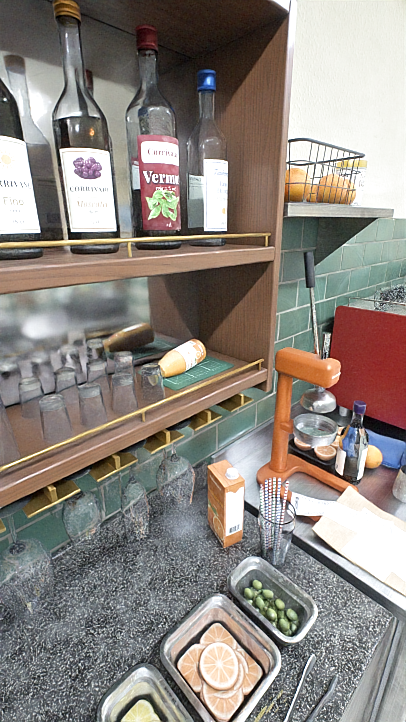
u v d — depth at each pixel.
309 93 0.994
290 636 0.676
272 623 0.689
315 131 1.057
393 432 1.358
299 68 0.940
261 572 0.770
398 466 1.155
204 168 0.635
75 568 0.818
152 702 0.584
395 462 1.168
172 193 0.581
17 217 0.438
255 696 0.552
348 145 1.203
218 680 0.599
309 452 1.238
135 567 0.833
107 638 0.691
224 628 0.685
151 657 0.660
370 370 1.301
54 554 0.777
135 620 0.721
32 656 0.663
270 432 1.297
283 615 0.702
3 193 0.423
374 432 1.359
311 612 0.682
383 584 0.788
